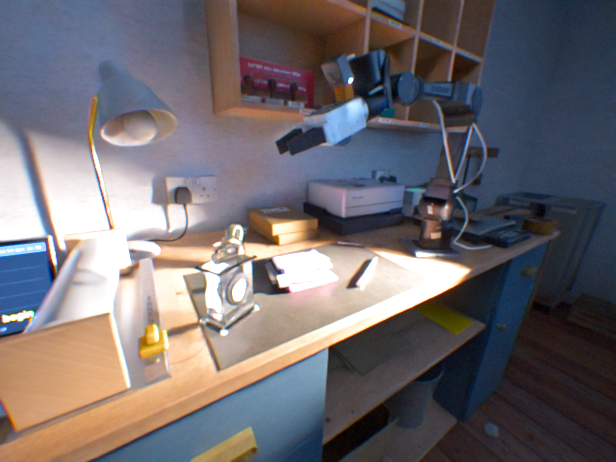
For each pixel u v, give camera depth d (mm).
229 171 896
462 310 1031
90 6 612
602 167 1908
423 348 839
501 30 1528
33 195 649
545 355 1602
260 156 941
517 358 1571
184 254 712
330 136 416
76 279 367
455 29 1005
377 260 708
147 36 682
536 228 966
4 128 593
